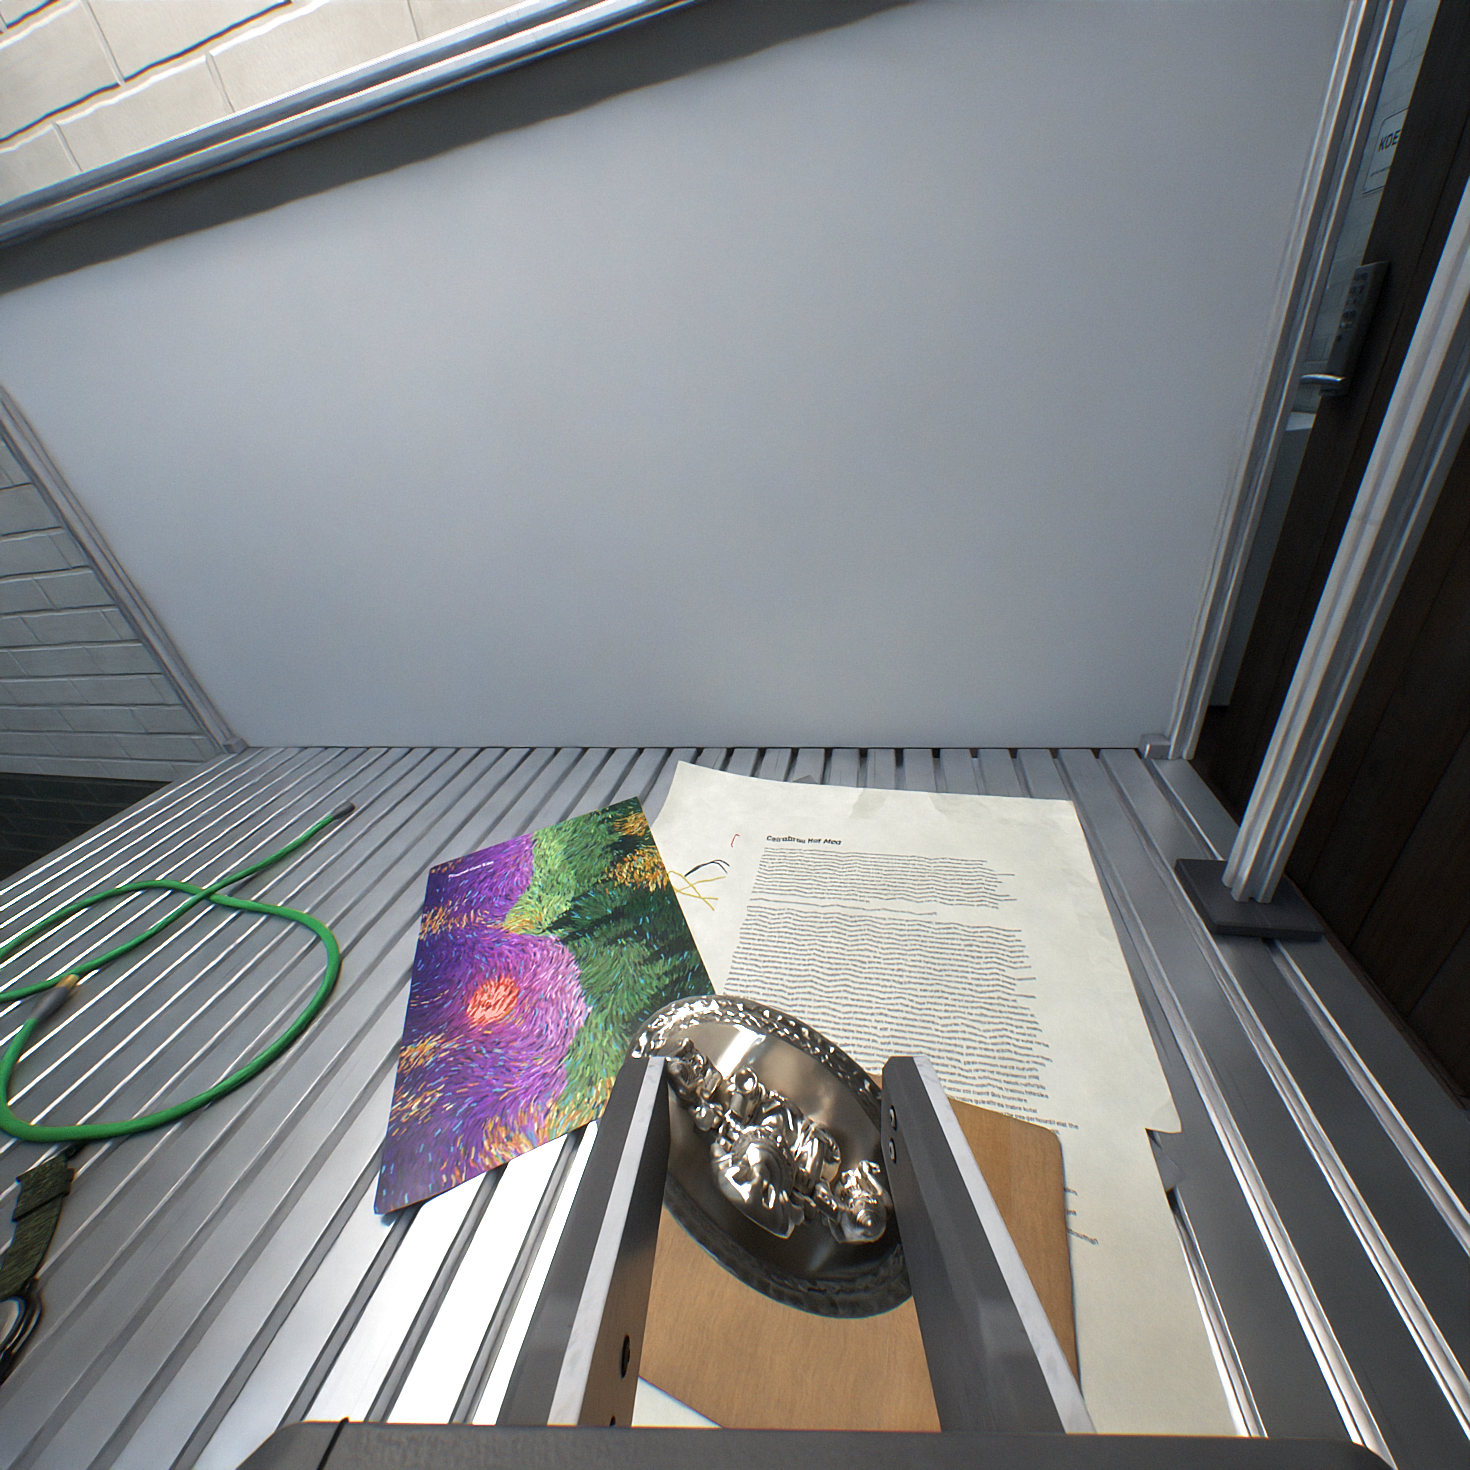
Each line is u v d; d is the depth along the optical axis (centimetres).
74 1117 38.2
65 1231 32.3
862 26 36.4
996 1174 28.2
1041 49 35.2
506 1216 29.9
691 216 43.0
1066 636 52.2
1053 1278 24.7
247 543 67.2
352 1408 24.7
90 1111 38.4
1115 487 45.7
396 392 54.5
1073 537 48.1
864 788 56.5
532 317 48.8
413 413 55.2
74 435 65.0
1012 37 35.3
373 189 46.7
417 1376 25.3
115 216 52.1
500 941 46.0
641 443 52.0
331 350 53.9
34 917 57.5
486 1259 28.5
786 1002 37.9
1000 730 58.2
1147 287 39.5
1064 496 46.8
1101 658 52.5
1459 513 88.7
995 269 40.8
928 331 43.4
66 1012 46.2
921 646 55.7
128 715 105.3
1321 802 118.4
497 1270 28.1
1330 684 30.7
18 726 117.2
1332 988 34.0
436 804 65.0
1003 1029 34.4
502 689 69.8
